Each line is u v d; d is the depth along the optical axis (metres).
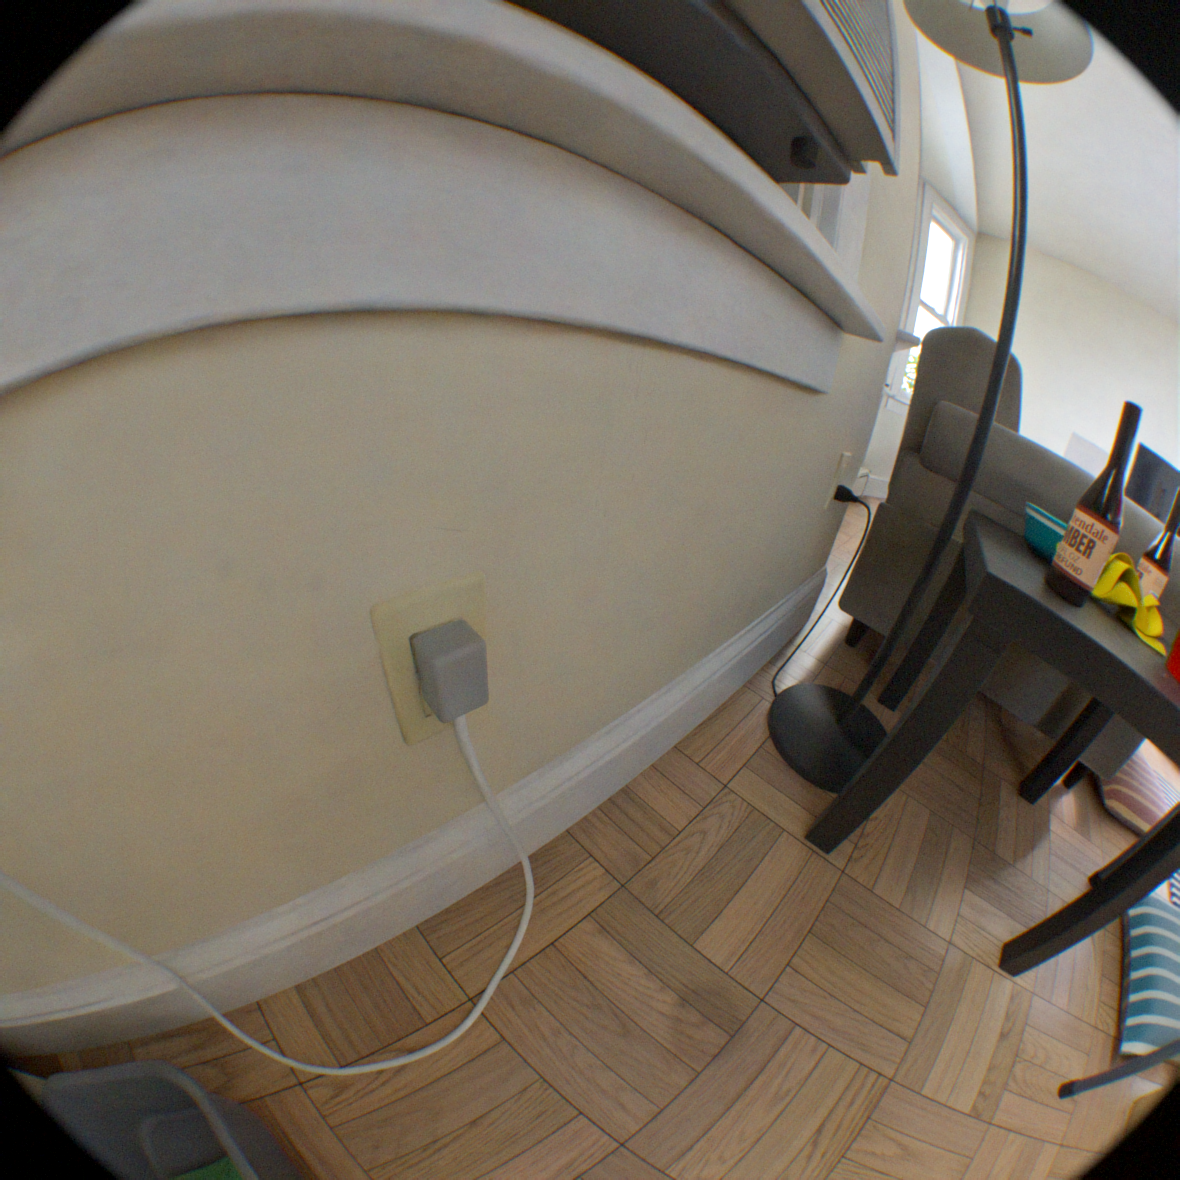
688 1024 0.294
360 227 0.096
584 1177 0.132
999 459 0.526
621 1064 0.253
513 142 0.105
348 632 0.193
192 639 0.131
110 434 0.075
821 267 0.221
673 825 0.524
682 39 0.062
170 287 0.062
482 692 0.235
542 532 0.258
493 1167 0.132
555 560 0.279
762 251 0.224
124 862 0.113
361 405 0.147
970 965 0.289
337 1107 0.147
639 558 0.349
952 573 0.604
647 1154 0.158
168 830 0.138
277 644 0.165
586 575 0.310
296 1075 0.160
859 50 0.052
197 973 0.154
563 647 0.333
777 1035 0.273
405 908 0.325
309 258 0.091
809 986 0.322
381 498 0.175
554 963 0.350
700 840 0.506
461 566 0.227
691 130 0.102
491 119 0.093
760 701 0.756
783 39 0.052
